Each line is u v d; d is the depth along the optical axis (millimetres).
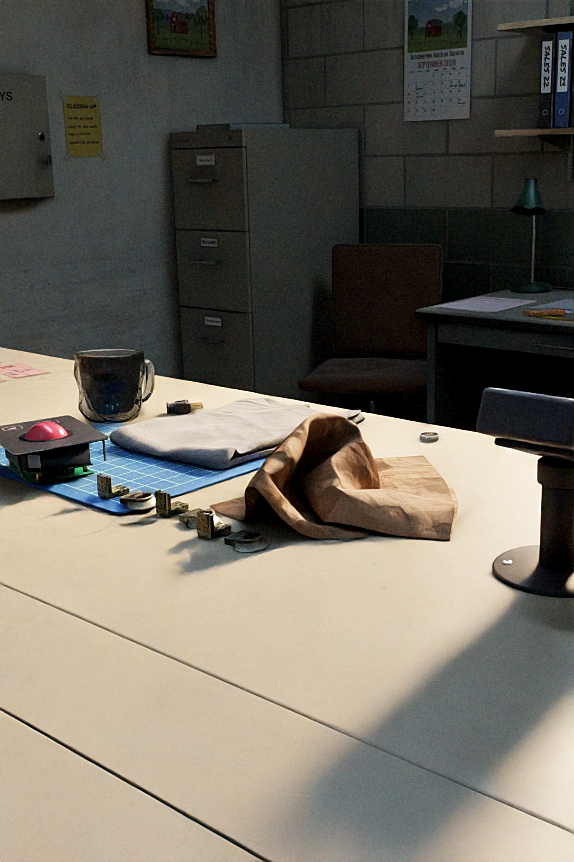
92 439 1115
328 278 4284
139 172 4017
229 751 611
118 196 3960
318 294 4253
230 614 792
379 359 4023
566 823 538
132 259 4056
